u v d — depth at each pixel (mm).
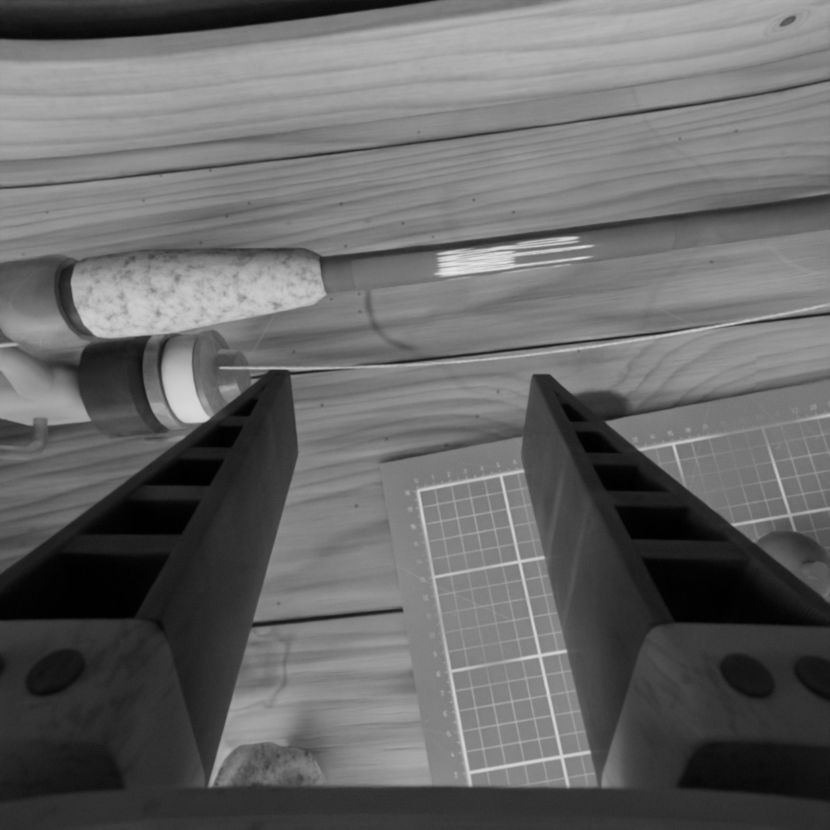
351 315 378
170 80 354
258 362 376
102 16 356
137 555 71
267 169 401
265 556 103
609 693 74
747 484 340
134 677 56
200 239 395
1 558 363
